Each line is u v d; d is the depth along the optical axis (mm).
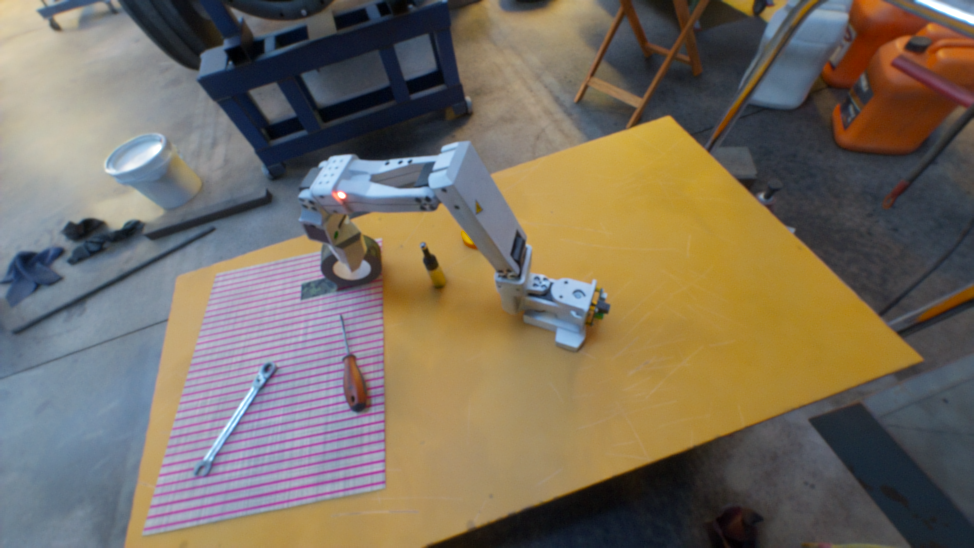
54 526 1201
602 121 1881
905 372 1098
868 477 353
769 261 490
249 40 1596
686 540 963
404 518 392
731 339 443
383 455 427
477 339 489
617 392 429
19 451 1359
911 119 1393
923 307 457
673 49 1639
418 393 461
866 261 1296
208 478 440
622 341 460
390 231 612
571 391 437
